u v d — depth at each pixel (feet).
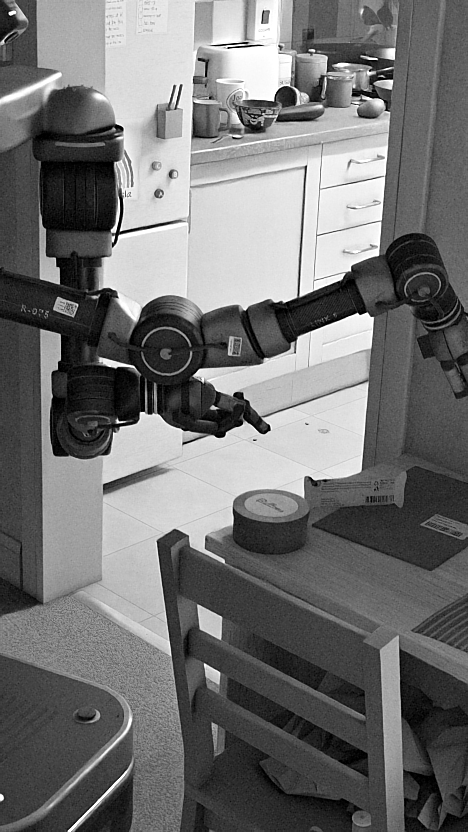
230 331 6.190
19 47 9.634
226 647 6.131
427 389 7.866
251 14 15.261
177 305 6.278
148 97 11.859
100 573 11.453
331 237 14.475
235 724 6.287
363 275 6.113
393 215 7.675
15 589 11.294
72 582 11.256
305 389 15.244
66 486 10.897
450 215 7.468
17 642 10.562
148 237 12.332
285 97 14.728
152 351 6.175
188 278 13.225
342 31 16.462
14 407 10.818
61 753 7.903
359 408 15.197
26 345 10.419
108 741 8.028
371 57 16.201
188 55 12.035
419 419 7.960
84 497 11.070
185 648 6.280
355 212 14.628
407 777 6.437
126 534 12.256
